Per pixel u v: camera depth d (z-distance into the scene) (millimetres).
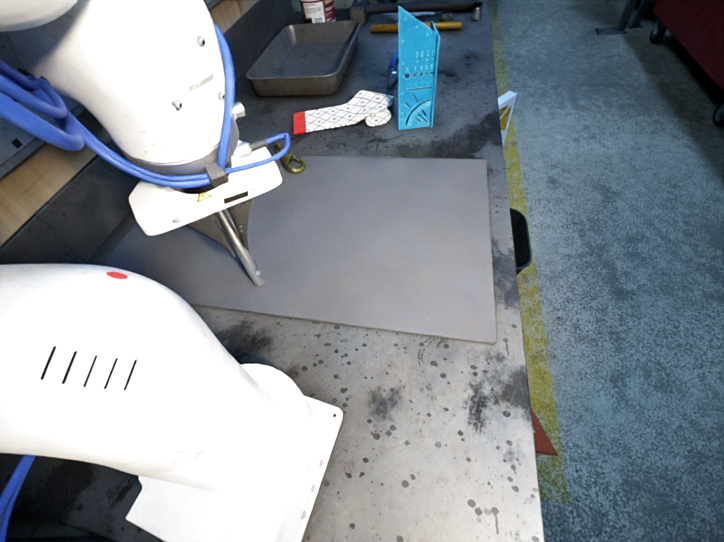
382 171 587
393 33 963
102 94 163
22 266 144
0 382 112
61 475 352
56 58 155
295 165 628
